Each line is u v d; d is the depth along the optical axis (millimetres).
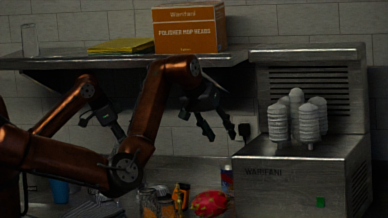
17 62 3147
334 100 2831
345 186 2611
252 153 2722
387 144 3010
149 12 3226
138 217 2998
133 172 2457
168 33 2967
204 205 2879
